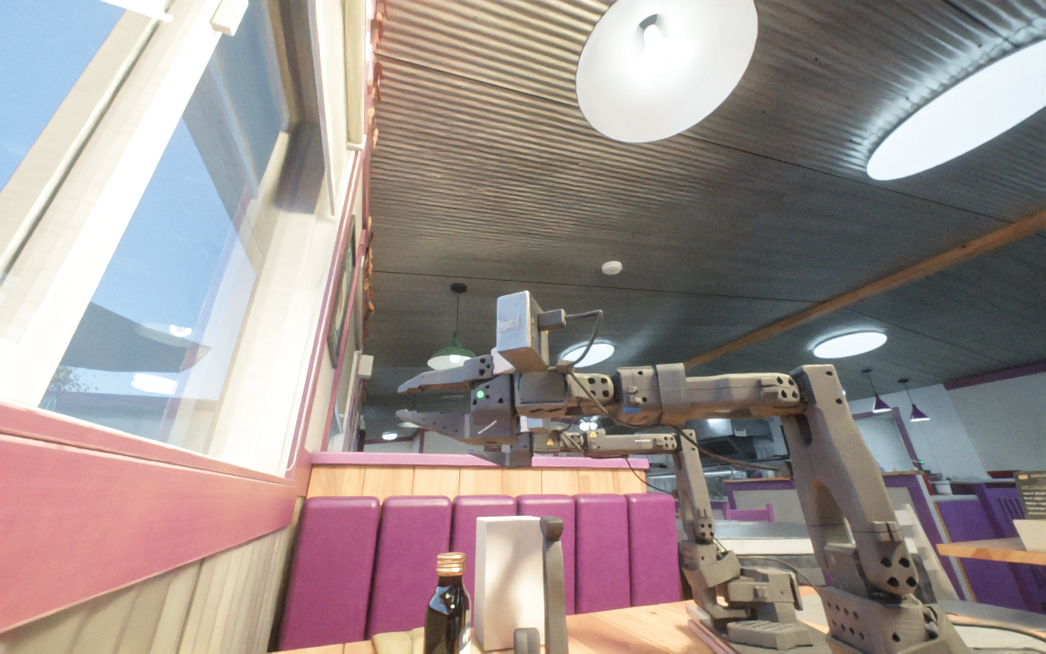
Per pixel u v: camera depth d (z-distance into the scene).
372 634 0.922
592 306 3.371
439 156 1.641
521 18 1.181
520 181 1.840
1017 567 3.065
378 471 1.163
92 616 0.260
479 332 3.609
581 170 1.817
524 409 0.289
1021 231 2.846
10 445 0.162
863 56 1.444
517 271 2.634
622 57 0.852
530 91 1.412
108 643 0.269
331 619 0.899
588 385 0.291
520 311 0.250
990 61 1.535
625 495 1.276
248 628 0.663
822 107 1.650
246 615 0.630
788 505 4.048
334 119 0.933
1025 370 4.998
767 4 1.234
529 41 1.250
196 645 0.450
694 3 0.746
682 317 3.909
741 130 1.710
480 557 0.620
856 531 0.241
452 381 0.322
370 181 1.714
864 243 2.872
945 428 5.635
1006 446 5.075
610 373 5.903
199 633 0.455
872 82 1.555
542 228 2.212
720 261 2.855
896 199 2.384
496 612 0.561
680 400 0.278
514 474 1.302
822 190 2.198
